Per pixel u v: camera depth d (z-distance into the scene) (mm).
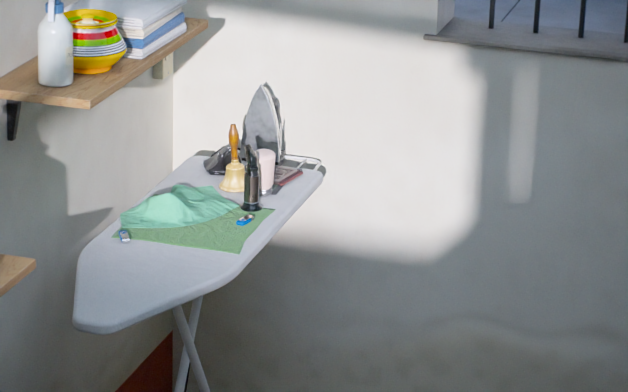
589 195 4661
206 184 4551
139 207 4342
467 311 4860
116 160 4585
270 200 4456
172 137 4952
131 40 4045
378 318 4944
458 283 4843
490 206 4749
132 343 4854
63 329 4393
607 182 4637
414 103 4723
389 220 4845
